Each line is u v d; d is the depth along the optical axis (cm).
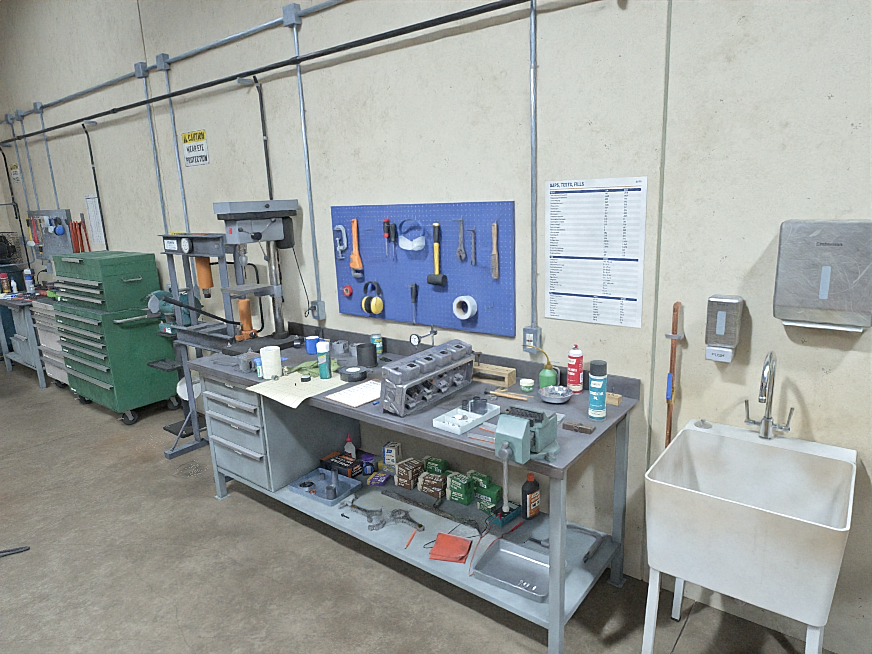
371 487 311.9
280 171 359.7
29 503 351.8
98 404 526.1
